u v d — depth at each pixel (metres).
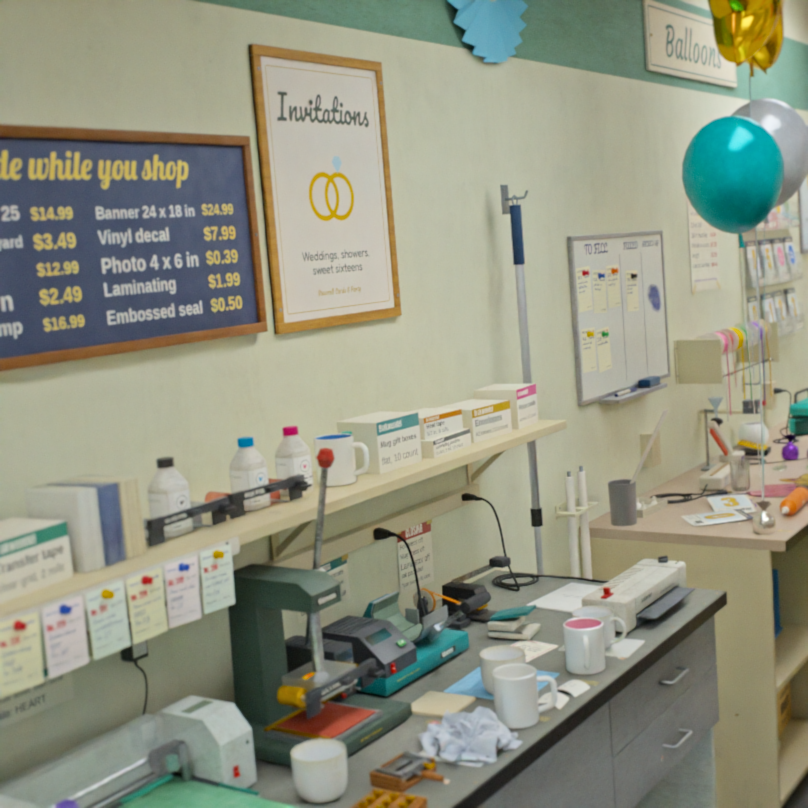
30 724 2.050
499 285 3.349
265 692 2.246
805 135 3.381
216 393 2.423
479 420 2.894
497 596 3.075
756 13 3.205
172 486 2.109
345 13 2.767
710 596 2.927
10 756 2.016
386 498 2.909
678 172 4.420
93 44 2.157
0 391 1.998
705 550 3.526
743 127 3.158
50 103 2.079
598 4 3.863
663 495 4.077
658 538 3.605
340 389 2.758
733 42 3.214
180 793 1.969
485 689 2.396
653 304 4.200
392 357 2.927
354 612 2.805
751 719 3.522
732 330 4.537
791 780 3.656
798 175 3.390
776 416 5.374
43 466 2.072
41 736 2.069
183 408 2.348
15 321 2.004
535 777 2.217
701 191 3.197
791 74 5.550
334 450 2.455
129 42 2.227
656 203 4.252
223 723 2.029
